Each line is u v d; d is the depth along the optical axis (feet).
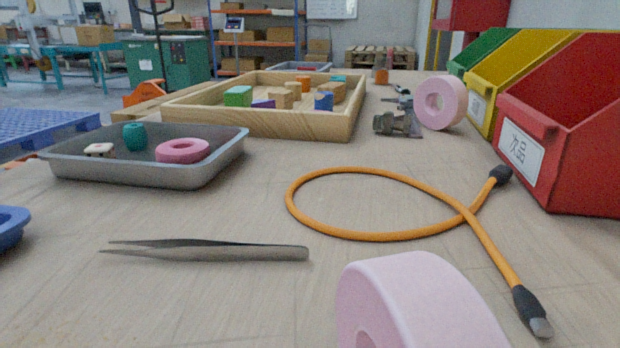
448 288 0.291
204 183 0.957
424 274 0.307
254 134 1.393
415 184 0.975
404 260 0.335
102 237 0.746
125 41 14.091
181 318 0.545
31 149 8.750
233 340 0.508
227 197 0.920
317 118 1.319
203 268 0.655
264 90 2.281
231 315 0.551
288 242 0.735
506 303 0.579
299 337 0.514
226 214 0.839
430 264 0.322
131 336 0.513
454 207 0.832
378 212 0.853
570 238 0.756
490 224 0.807
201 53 14.923
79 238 0.742
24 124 9.377
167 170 0.900
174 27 19.526
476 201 0.867
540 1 3.605
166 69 14.203
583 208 0.819
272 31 19.094
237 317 0.547
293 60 21.099
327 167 1.115
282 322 0.539
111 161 0.930
